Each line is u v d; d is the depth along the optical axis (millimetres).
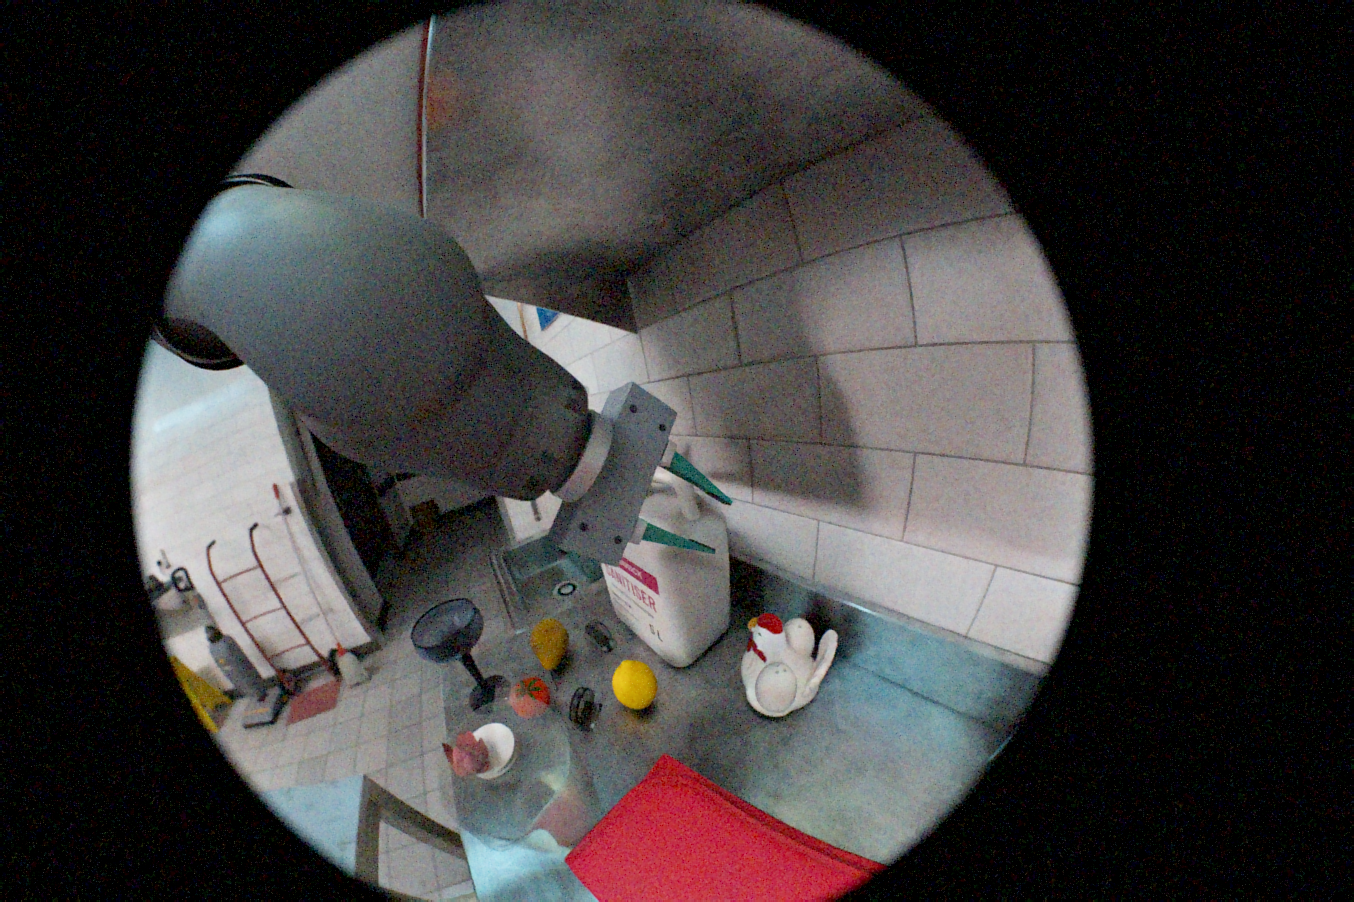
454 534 3401
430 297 89
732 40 66
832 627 300
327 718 965
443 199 169
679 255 359
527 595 870
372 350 80
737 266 296
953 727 142
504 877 131
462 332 102
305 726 878
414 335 88
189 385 747
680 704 307
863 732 195
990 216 82
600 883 120
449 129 106
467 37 52
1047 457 98
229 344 57
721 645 379
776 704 235
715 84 100
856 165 146
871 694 230
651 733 278
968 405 150
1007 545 134
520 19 50
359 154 578
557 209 229
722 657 359
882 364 207
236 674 788
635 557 344
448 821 601
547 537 1012
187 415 762
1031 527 113
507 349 142
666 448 233
